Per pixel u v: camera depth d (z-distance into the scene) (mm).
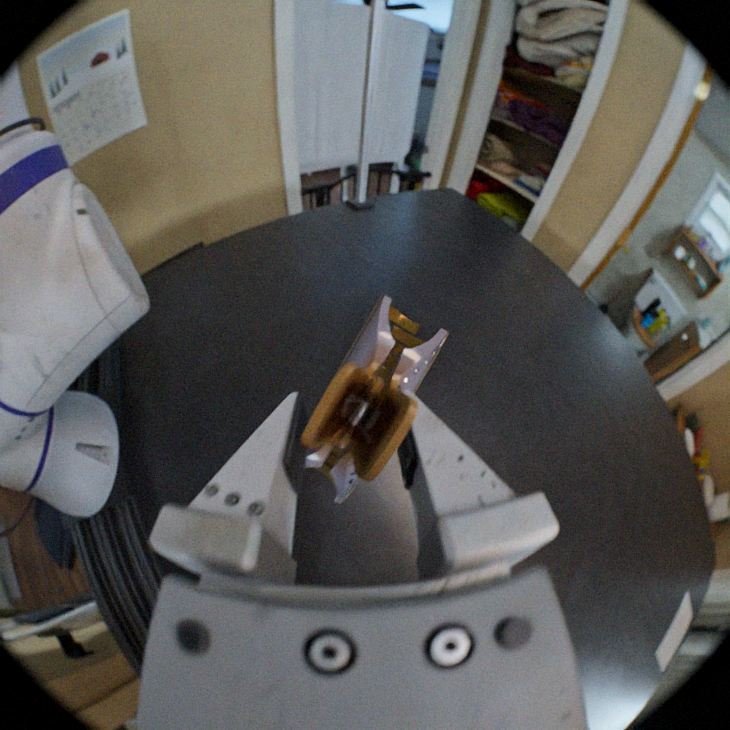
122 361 346
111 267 122
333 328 408
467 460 60
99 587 131
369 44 250
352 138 971
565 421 346
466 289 481
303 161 972
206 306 418
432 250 540
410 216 619
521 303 480
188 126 445
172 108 364
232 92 428
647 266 1274
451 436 69
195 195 655
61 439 151
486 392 367
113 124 275
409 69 698
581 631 146
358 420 88
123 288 139
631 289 1532
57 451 141
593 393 378
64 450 152
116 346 348
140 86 238
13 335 65
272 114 562
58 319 97
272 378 356
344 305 434
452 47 499
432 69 1792
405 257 517
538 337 435
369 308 434
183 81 310
